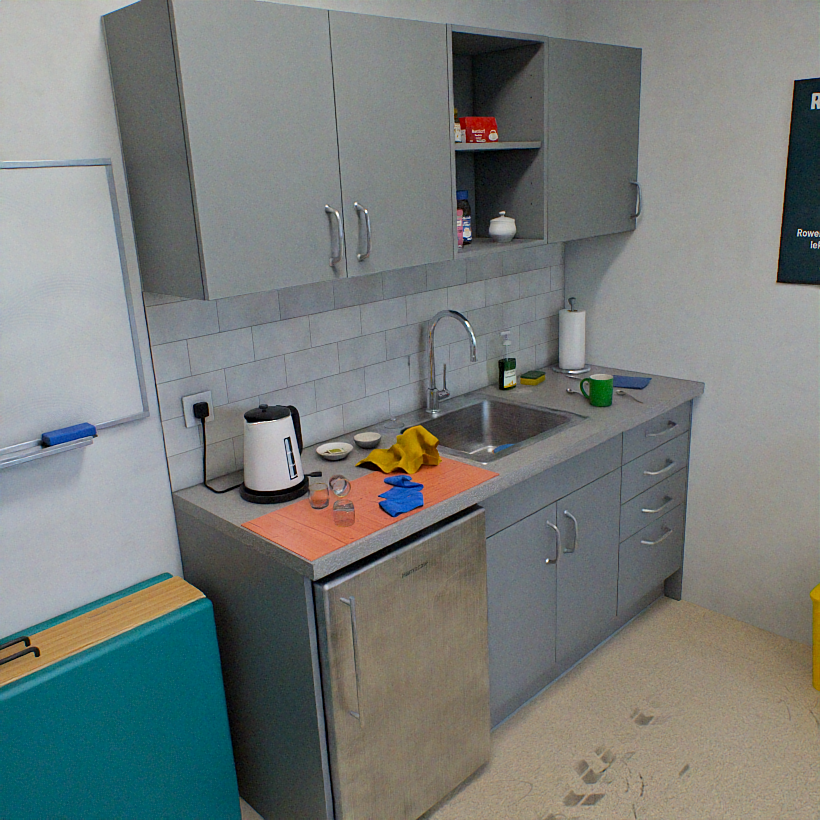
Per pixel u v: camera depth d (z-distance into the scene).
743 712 2.501
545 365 3.197
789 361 2.629
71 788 1.786
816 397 2.594
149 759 1.918
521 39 2.291
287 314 2.259
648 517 2.824
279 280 1.846
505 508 2.199
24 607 1.885
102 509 1.980
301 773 1.950
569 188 2.578
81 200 1.795
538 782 2.261
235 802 2.134
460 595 2.058
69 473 1.905
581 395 2.782
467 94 2.580
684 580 3.125
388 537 1.826
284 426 1.986
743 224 2.629
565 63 2.449
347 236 1.965
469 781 2.278
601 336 3.130
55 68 1.723
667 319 2.909
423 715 2.038
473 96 2.597
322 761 1.861
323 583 1.726
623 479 2.645
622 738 2.416
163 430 2.049
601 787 2.232
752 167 2.565
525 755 2.367
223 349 2.132
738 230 2.646
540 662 2.478
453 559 2.011
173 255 1.790
